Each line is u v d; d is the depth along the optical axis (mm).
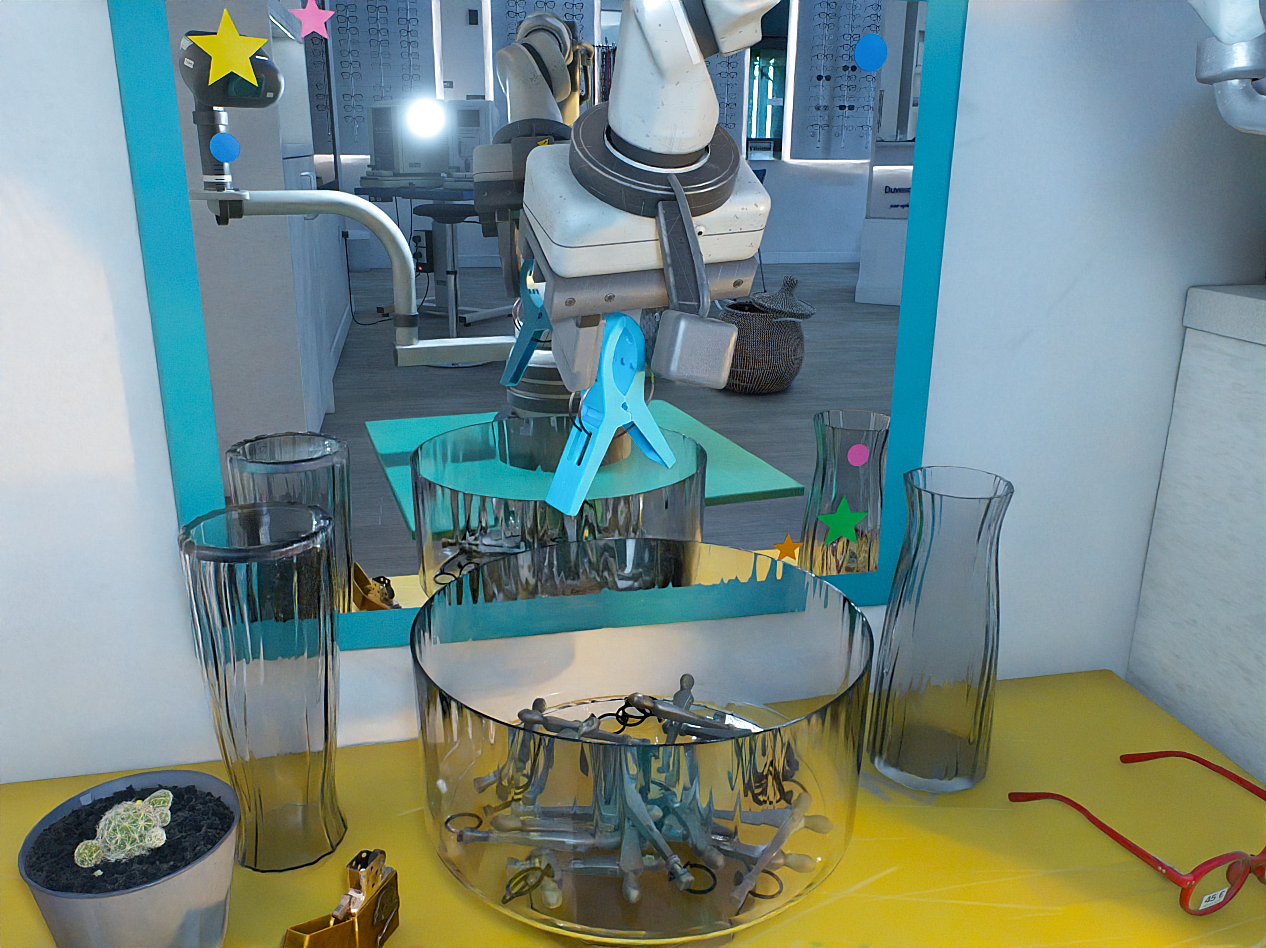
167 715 691
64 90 571
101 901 473
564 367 491
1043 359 749
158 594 666
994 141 692
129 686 680
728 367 364
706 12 352
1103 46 688
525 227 447
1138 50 694
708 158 438
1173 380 778
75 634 662
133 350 619
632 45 373
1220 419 735
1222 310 722
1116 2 681
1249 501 714
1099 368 761
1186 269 752
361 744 727
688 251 386
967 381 742
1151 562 813
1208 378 744
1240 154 733
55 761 684
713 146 421
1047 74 686
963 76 675
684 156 404
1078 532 801
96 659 670
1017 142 696
